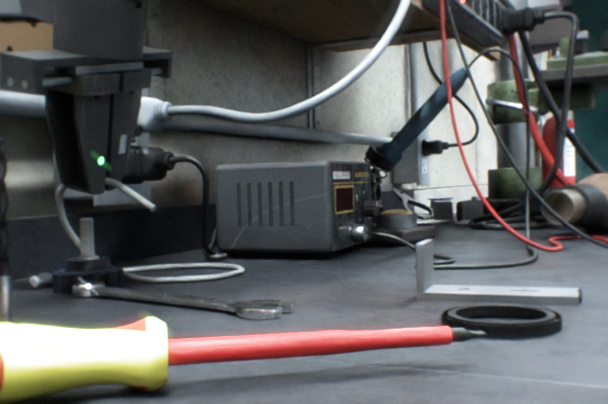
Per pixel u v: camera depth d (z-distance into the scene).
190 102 0.841
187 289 0.506
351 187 0.711
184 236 0.794
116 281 0.513
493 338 0.326
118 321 0.394
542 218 1.112
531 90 1.196
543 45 2.848
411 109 1.544
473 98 2.083
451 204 1.157
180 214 0.789
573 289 0.427
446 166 1.818
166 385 0.265
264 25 0.981
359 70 0.580
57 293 0.506
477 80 2.130
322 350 0.270
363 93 1.326
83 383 0.248
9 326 0.246
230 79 0.920
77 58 0.444
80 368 0.244
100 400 0.249
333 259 0.670
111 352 0.247
